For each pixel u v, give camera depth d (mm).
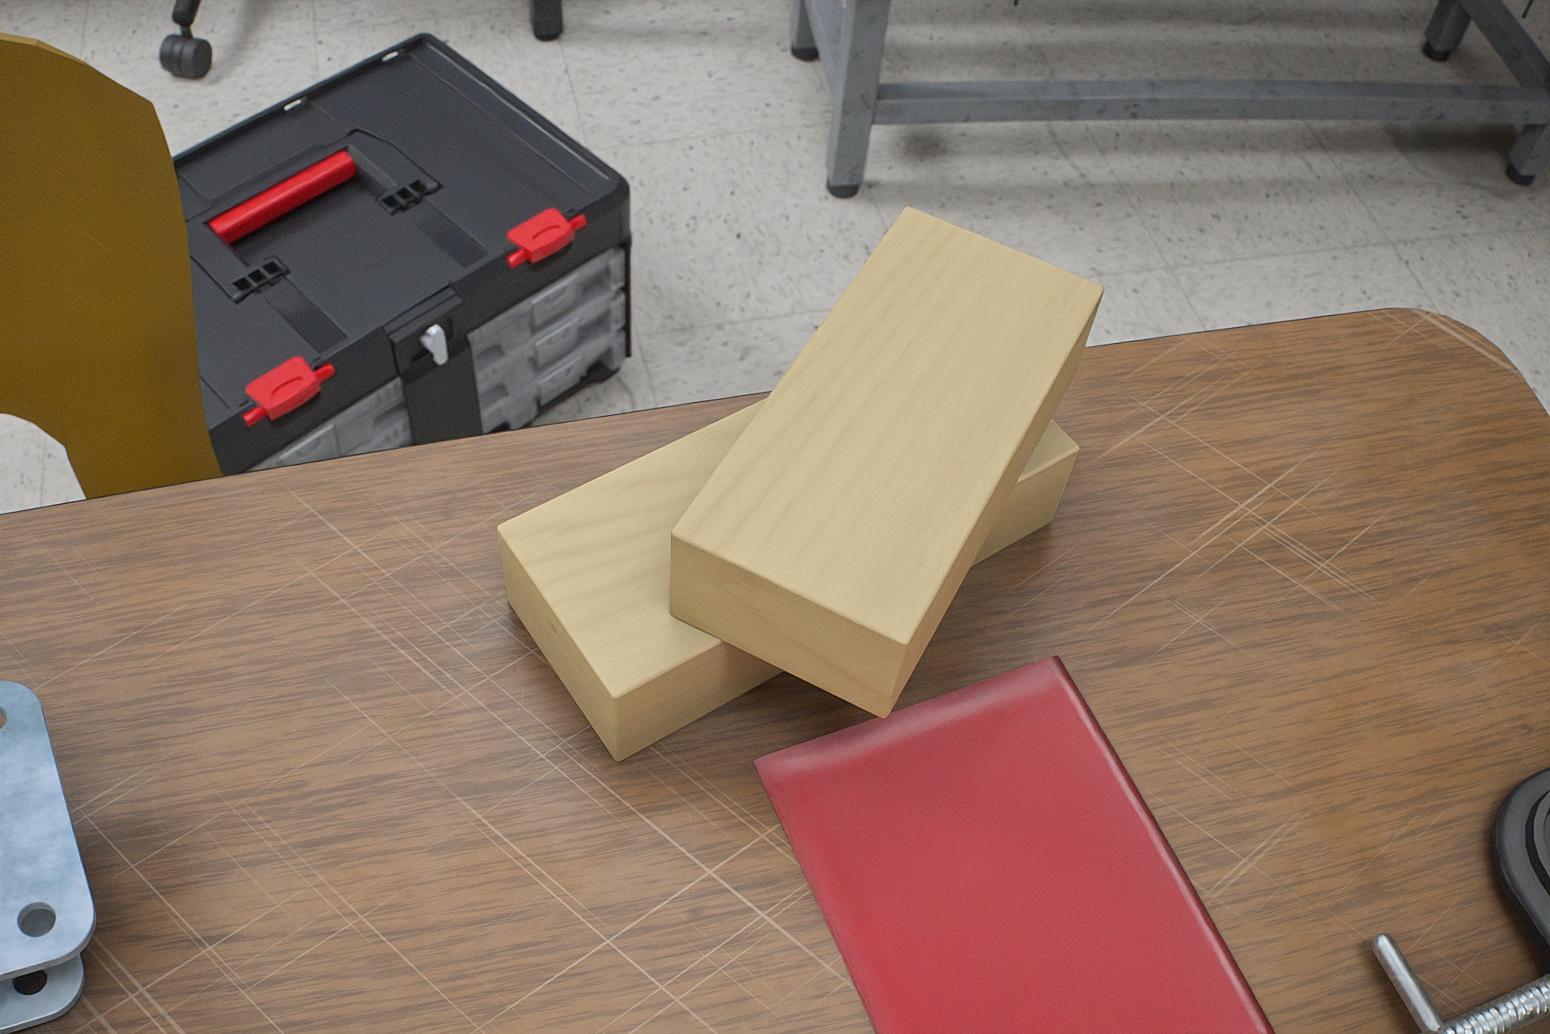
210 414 1105
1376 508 469
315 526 438
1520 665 437
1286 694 426
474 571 432
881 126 1716
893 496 362
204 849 376
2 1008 338
